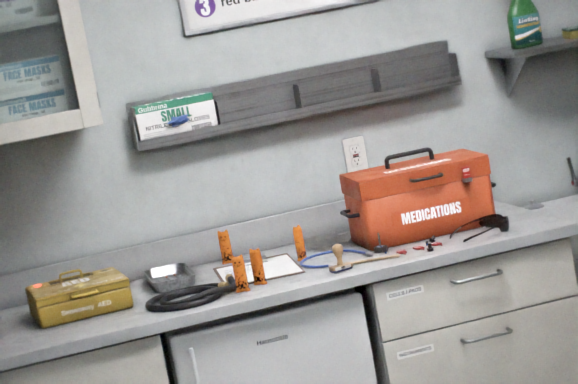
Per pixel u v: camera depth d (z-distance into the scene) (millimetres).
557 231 4293
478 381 4300
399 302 4211
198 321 4042
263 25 4661
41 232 4546
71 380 3989
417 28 4794
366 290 4250
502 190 4929
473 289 4266
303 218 4745
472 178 4451
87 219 4579
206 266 4628
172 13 4582
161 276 4565
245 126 4597
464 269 4253
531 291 4314
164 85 4598
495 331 4297
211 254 4678
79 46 4182
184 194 4650
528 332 4325
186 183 4648
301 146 4733
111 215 4597
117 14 4539
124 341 3995
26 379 3957
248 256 4667
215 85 4640
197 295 4103
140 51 4568
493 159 4909
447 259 4213
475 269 4261
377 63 4765
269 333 4140
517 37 4718
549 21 4910
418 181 4379
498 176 4920
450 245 4301
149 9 4563
